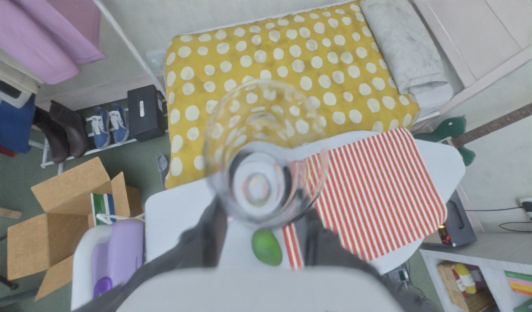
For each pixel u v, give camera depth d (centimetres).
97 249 43.9
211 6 121.7
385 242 53.4
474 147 123.5
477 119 119.1
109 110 155.4
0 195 131.7
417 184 59.1
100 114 135.5
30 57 58.1
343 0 149.2
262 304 5.4
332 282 6.3
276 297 5.6
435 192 58.6
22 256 95.0
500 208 116.4
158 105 135.4
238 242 51.3
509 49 96.6
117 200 107.9
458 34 116.3
